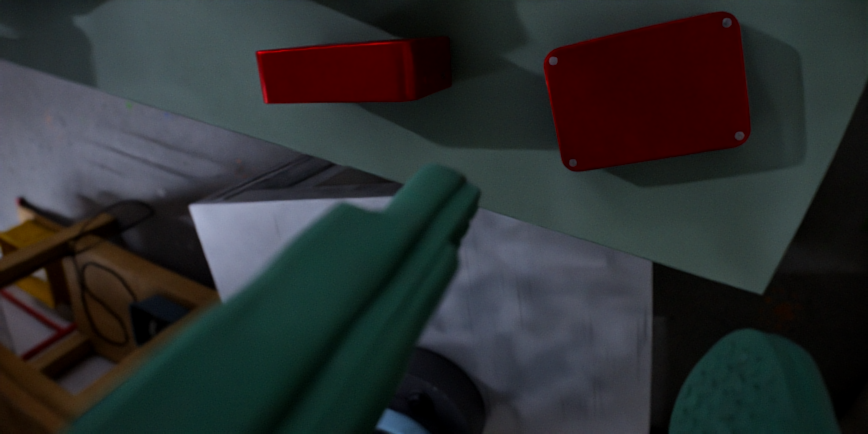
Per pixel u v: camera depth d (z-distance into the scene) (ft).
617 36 0.677
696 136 0.694
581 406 1.562
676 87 0.678
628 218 0.856
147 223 5.506
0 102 5.695
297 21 0.909
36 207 6.207
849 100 0.681
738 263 0.825
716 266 0.839
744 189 0.778
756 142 0.747
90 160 5.451
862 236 3.258
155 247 5.616
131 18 1.027
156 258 5.685
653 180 0.819
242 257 1.782
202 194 5.045
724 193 0.791
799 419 0.188
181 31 0.998
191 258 5.473
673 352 4.060
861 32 0.642
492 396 1.660
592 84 0.712
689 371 4.080
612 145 0.736
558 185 0.873
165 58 1.037
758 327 3.750
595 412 1.555
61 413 3.209
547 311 1.469
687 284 3.806
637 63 0.683
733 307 3.757
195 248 5.388
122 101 4.939
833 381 3.708
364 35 0.880
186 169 4.989
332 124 0.969
